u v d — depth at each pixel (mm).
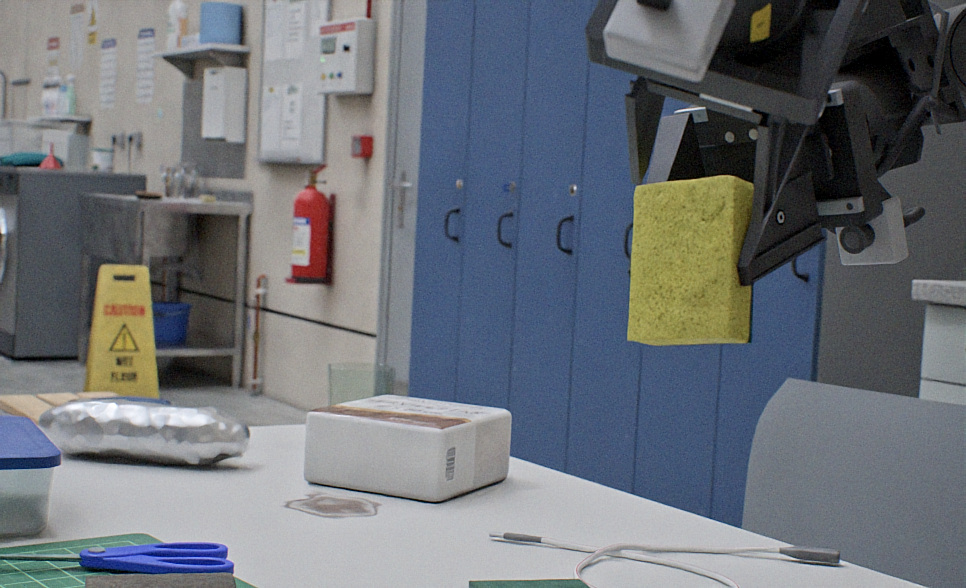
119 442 1441
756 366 3337
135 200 6879
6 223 7888
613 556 1183
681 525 1308
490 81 4312
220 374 7457
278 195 6850
